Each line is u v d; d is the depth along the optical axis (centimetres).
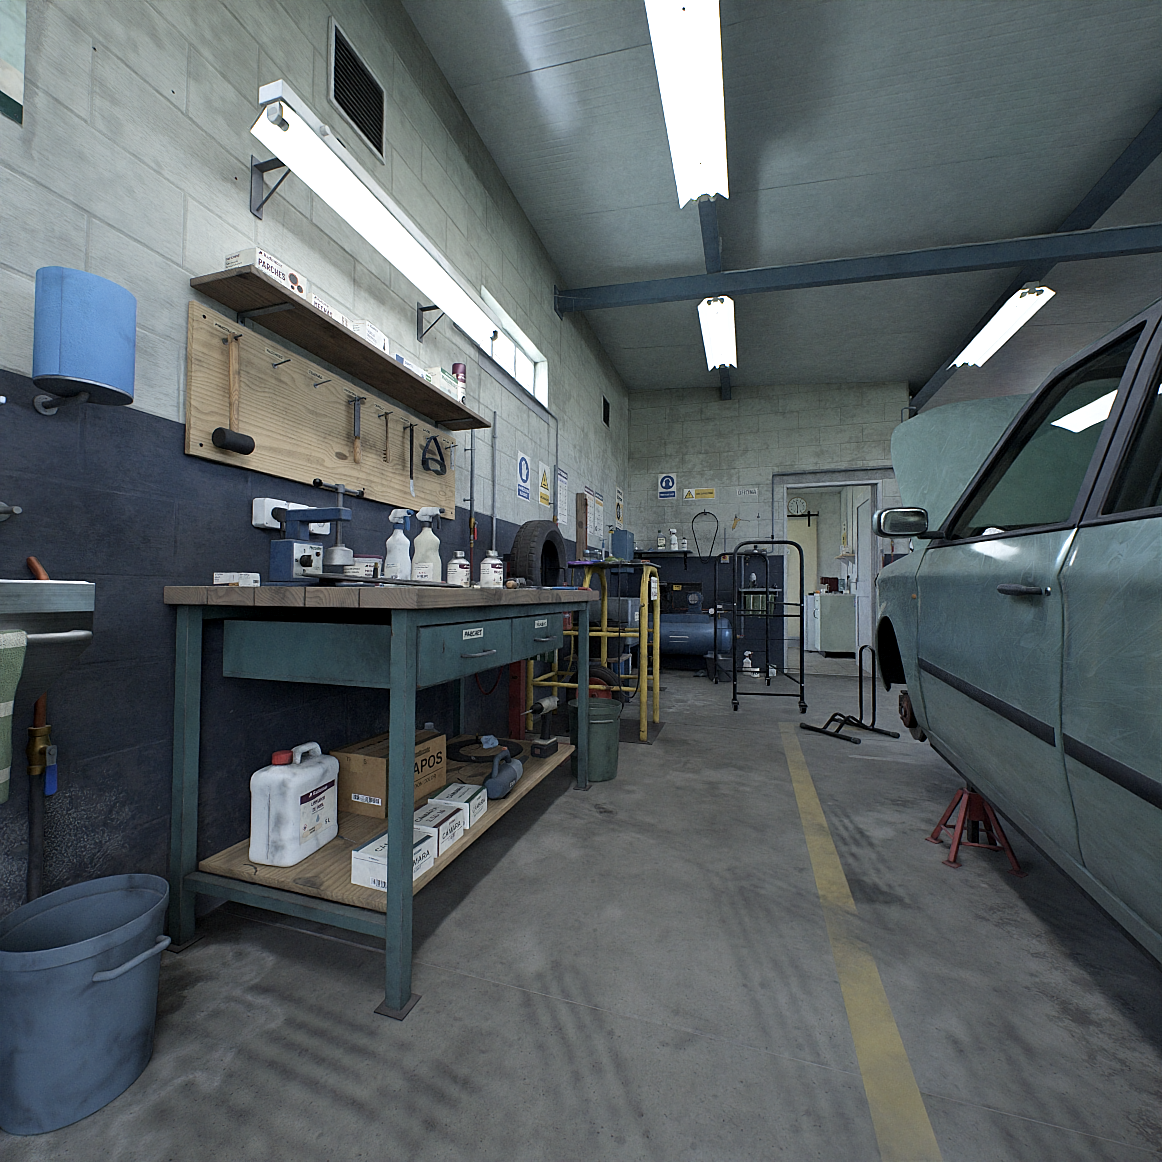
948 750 180.1
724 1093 94.1
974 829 178.8
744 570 611.3
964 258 328.6
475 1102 92.1
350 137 198.3
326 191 158.3
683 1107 91.5
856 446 578.9
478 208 292.8
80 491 117.9
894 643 264.9
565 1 221.9
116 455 124.7
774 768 269.5
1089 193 282.4
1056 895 157.2
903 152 281.8
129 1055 93.8
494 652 144.5
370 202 167.3
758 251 373.2
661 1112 90.6
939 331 460.2
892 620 227.1
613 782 247.9
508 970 124.3
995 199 308.6
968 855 180.9
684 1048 103.4
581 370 474.2
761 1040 105.4
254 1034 105.9
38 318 101.0
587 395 491.9
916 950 132.4
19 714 86.7
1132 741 86.9
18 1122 85.5
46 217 112.2
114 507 124.3
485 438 300.4
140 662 129.7
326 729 186.8
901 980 122.0
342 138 194.7
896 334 471.3
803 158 291.1
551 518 401.6
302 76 176.9
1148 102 244.0
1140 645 85.6
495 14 229.4
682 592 583.7
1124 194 282.9
